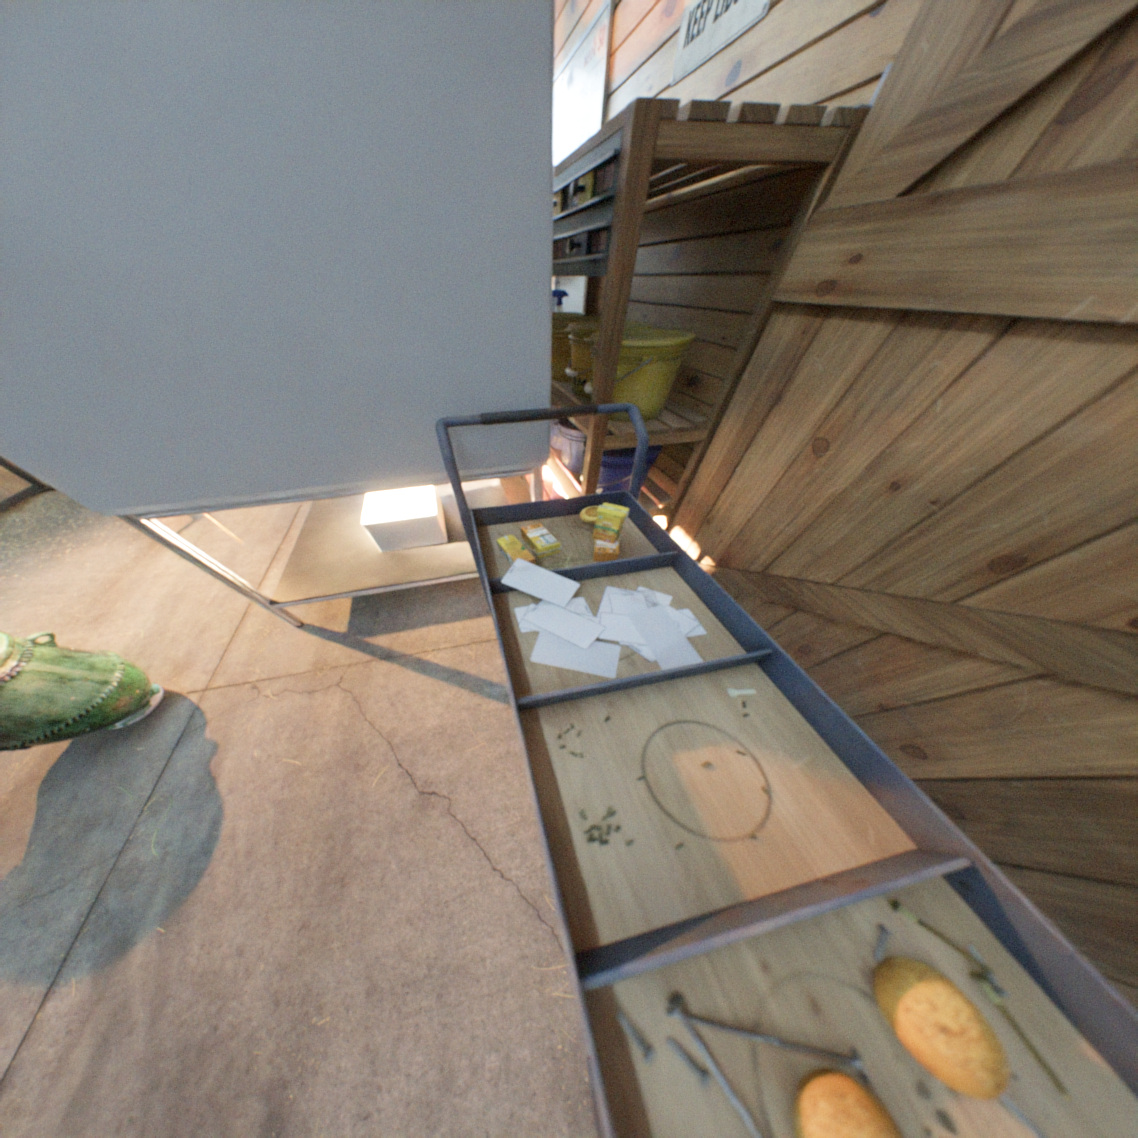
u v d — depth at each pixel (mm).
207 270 488
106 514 768
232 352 572
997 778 523
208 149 407
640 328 969
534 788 366
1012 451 429
